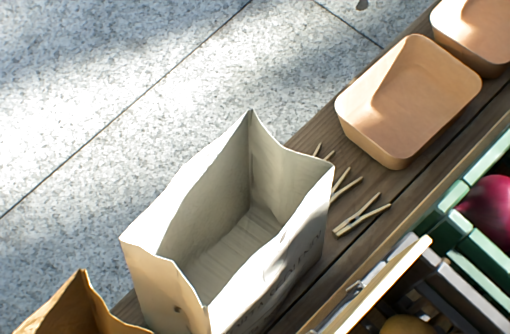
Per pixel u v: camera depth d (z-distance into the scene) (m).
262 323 1.180
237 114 2.311
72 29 2.420
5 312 2.100
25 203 2.212
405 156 1.309
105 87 2.346
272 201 1.196
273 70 2.364
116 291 2.119
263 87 2.343
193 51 2.394
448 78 1.337
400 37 1.394
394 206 1.278
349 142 1.320
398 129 1.327
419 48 1.341
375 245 1.254
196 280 1.233
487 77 1.351
